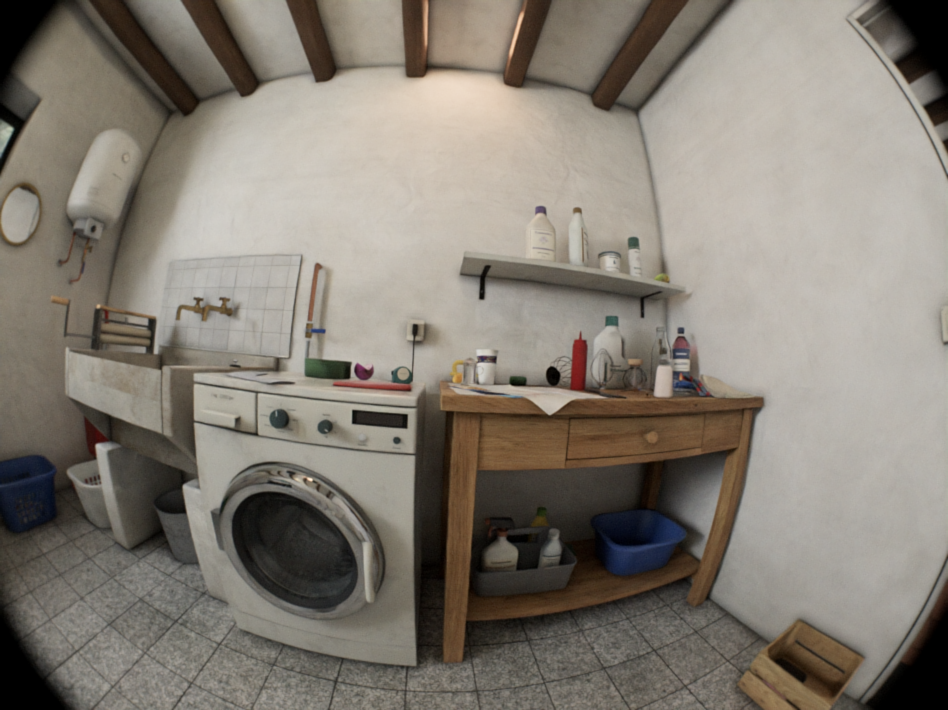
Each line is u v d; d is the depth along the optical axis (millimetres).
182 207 1137
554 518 1282
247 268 1172
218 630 492
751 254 842
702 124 966
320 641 573
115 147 623
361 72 1288
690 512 1051
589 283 1257
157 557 648
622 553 873
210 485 570
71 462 655
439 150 1308
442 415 1253
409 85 1313
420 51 1129
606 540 929
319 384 727
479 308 1291
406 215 1275
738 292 926
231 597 545
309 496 560
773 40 370
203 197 1158
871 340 355
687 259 1232
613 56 1096
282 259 1195
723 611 654
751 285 856
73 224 623
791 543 508
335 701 409
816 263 550
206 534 646
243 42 848
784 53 361
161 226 1113
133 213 1077
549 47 1133
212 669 332
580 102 1425
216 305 1145
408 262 1267
